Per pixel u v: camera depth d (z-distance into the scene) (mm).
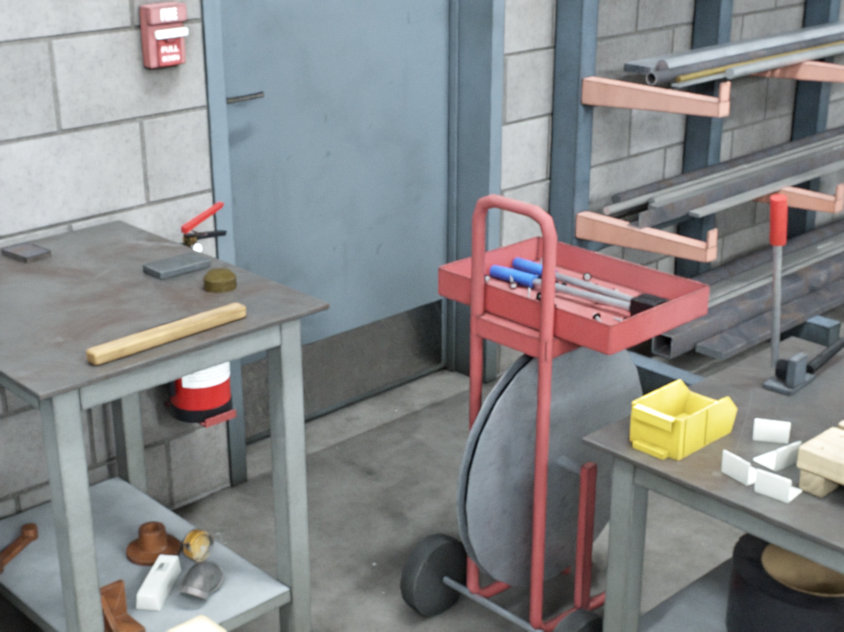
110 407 3056
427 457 3548
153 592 2529
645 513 2331
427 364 4044
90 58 2779
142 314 2355
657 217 3832
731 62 3923
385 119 3644
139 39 2849
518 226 3928
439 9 3677
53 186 2797
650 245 3758
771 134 4810
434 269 3951
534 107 3833
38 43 2687
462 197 3875
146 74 2885
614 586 2376
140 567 2677
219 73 3015
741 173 4323
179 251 2700
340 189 3595
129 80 2859
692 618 2504
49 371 2111
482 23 3636
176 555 2710
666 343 4026
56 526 2210
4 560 2676
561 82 3832
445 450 3587
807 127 4847
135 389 2201
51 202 2804
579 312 2519
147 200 2979
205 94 3013
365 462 3521
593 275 2709
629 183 4269
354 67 3513
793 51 4123
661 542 3129
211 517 3243
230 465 3368
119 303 2409
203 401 3040
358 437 3664
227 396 3087
